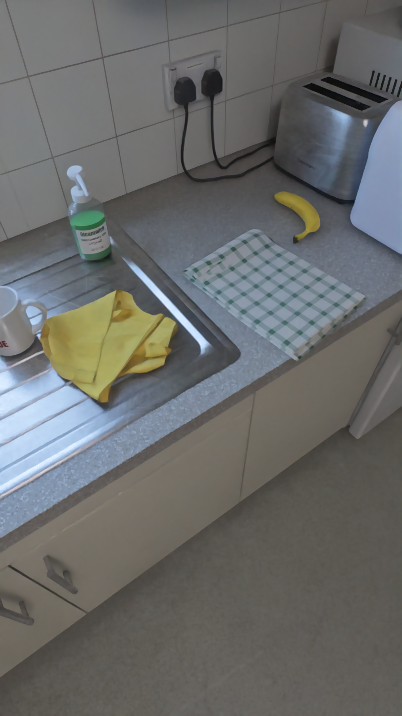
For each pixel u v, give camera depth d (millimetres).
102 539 874
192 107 1002
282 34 1015
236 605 1293
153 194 1048
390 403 1480
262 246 897
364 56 977
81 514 742
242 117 1103
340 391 1180
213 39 926
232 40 952
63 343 727
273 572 1346
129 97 903
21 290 854
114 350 726
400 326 1155
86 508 738
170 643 1238
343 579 1329
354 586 1317
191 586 1328
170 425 654
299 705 1146
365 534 1409
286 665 1200
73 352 728
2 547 576
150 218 986
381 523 1429
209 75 929
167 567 1363
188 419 659
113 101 889
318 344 758
